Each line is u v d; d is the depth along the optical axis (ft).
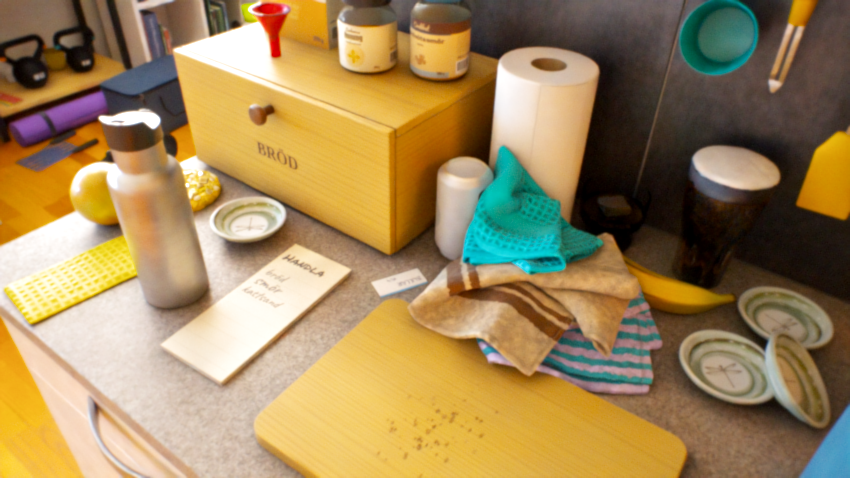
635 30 2.475
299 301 2.379
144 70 9.439
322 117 2.438
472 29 2.919
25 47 10.123
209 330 2.248
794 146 2.328
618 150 2.765
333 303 2.404
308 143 2.568
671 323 2.363
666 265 2.638
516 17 2.756
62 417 2.987
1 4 9.627
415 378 2.047
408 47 2.932
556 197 2.544
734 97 2.372
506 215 2.384
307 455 1.811
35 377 2.915
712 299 2.330
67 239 2.676
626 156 2.756
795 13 1.990
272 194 2.909
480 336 2.045
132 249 2.204
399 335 2.198
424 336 2.197
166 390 2.056
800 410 1.905
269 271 2.513
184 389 2.062
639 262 2.649
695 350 2.204
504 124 2.433
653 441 1.878
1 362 5.937
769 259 2.589
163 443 1.900
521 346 2.056
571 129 2.368
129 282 2.469
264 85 2.562
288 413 1.925
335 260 2.609
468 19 2.511
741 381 2.113
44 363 2.640
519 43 2.807
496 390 2.016
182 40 11.832
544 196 2.509
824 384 2.146
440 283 2.203
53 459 5.141
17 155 8.951
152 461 2.310
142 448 2.308
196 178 2.959
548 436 1.883
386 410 1.943
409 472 1.776
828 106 2.201
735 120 2.410
